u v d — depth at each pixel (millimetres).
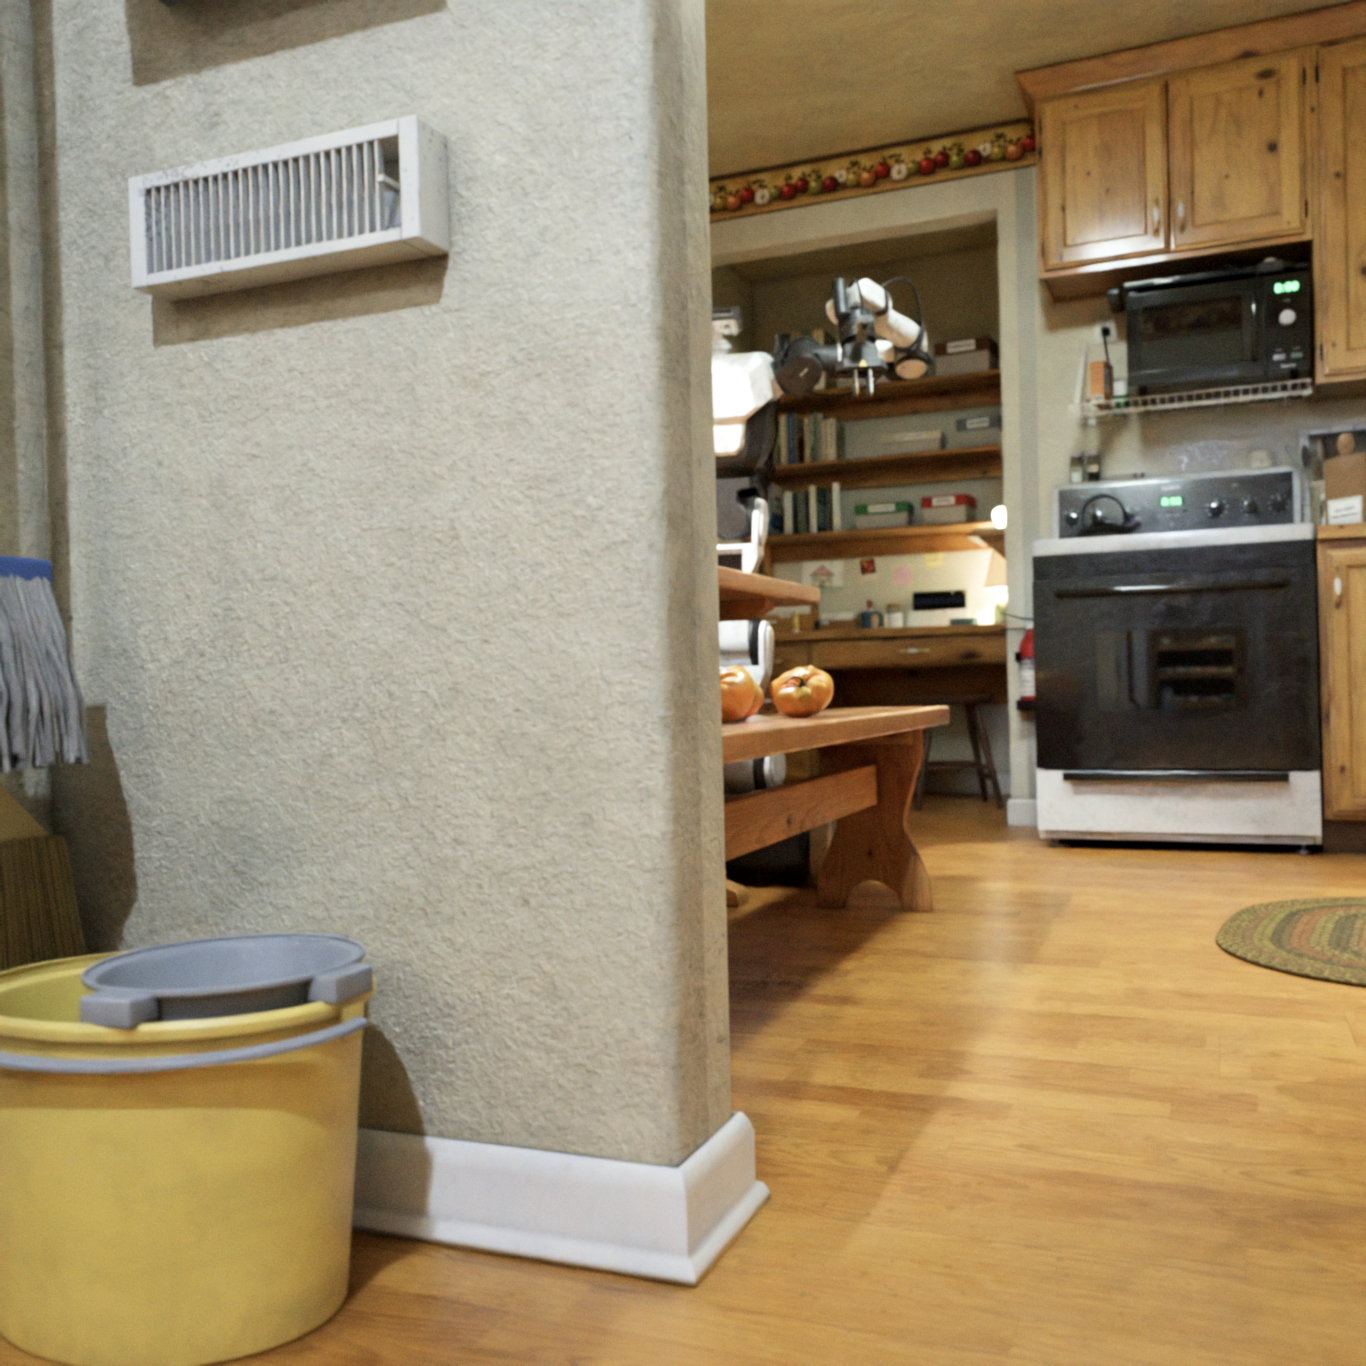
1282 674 3566
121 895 1362
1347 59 3788
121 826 1361
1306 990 2063
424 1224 1196
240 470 1297
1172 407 4282
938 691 5807
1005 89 4233
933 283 5832
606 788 1144
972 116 4426
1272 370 3819
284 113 1272
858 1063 1717
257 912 1294
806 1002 2052
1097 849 3801
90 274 1371
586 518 1149
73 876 1387
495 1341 1010
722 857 1240
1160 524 4217
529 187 1169
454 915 1205
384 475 1232
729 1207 1199
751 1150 1258
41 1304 1001
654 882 1127
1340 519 3618
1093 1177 1311
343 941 1157
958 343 5558
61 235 1386
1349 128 3794
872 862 2869
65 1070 951
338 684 1254
